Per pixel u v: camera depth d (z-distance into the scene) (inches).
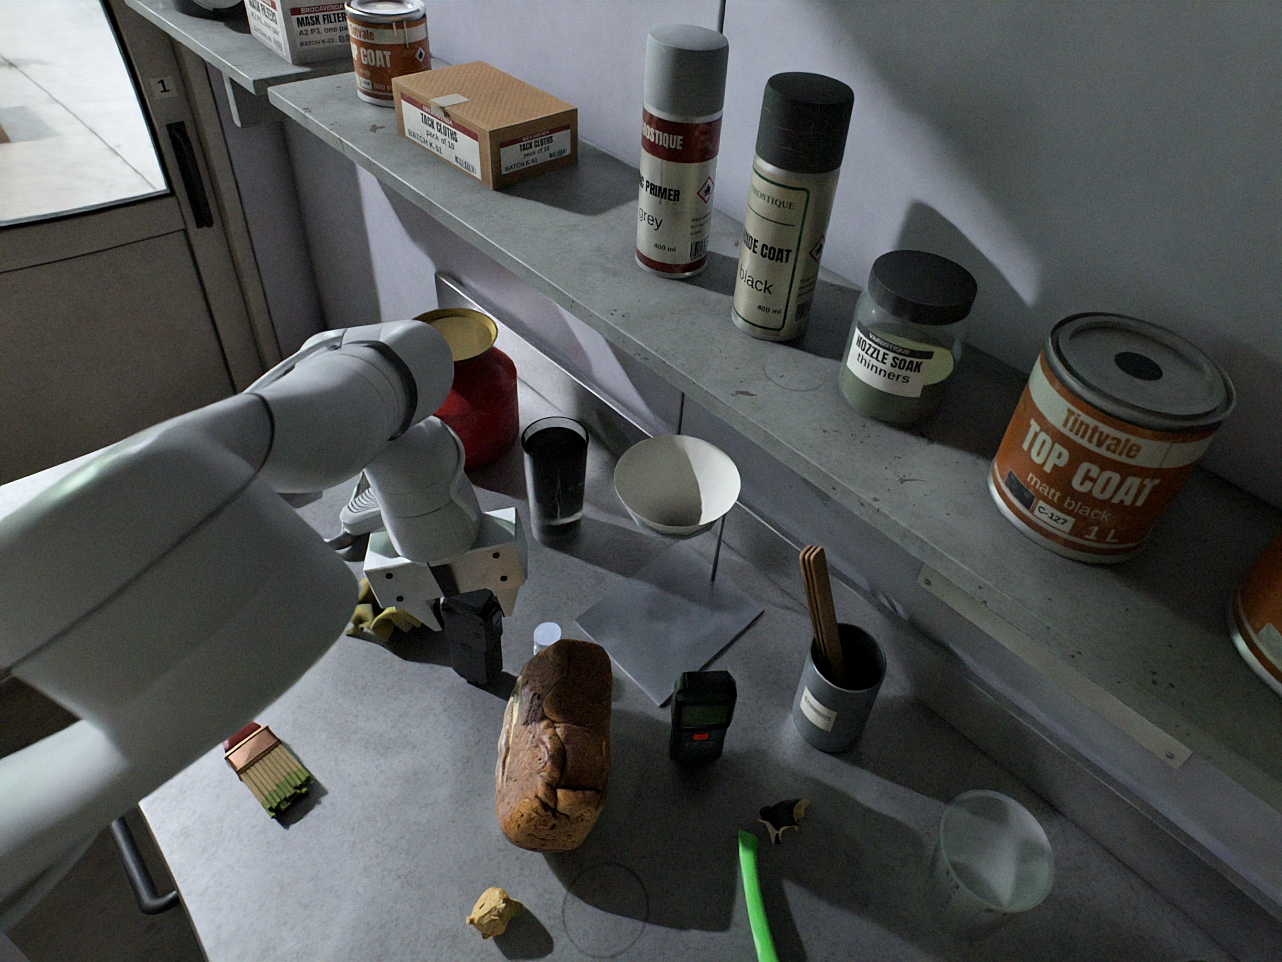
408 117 33.94
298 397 16.62
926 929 28.61
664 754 32.40
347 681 33.26
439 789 30.41
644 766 31.95
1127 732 29.36
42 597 10.43
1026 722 31.77
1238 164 20.39
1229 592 20.23
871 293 22.43
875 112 26.69
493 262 47.36
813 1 26.67
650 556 39.83
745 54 29.33
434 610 30.57
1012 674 32.27
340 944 26.46
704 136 25.85
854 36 26.16
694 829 30.35
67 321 57.84
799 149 22.54
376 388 19.80
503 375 42.35
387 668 33.90
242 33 44.58
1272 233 20.47
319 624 12.09
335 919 26.93
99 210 55.88
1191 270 22.09
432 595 29.04
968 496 21.81
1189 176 21.24
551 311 45.17
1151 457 18.31
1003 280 25.92
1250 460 22.96
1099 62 21.64
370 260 59.13
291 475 16.88
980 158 24.88
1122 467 18.61
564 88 36.91
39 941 56.39
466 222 30.02
